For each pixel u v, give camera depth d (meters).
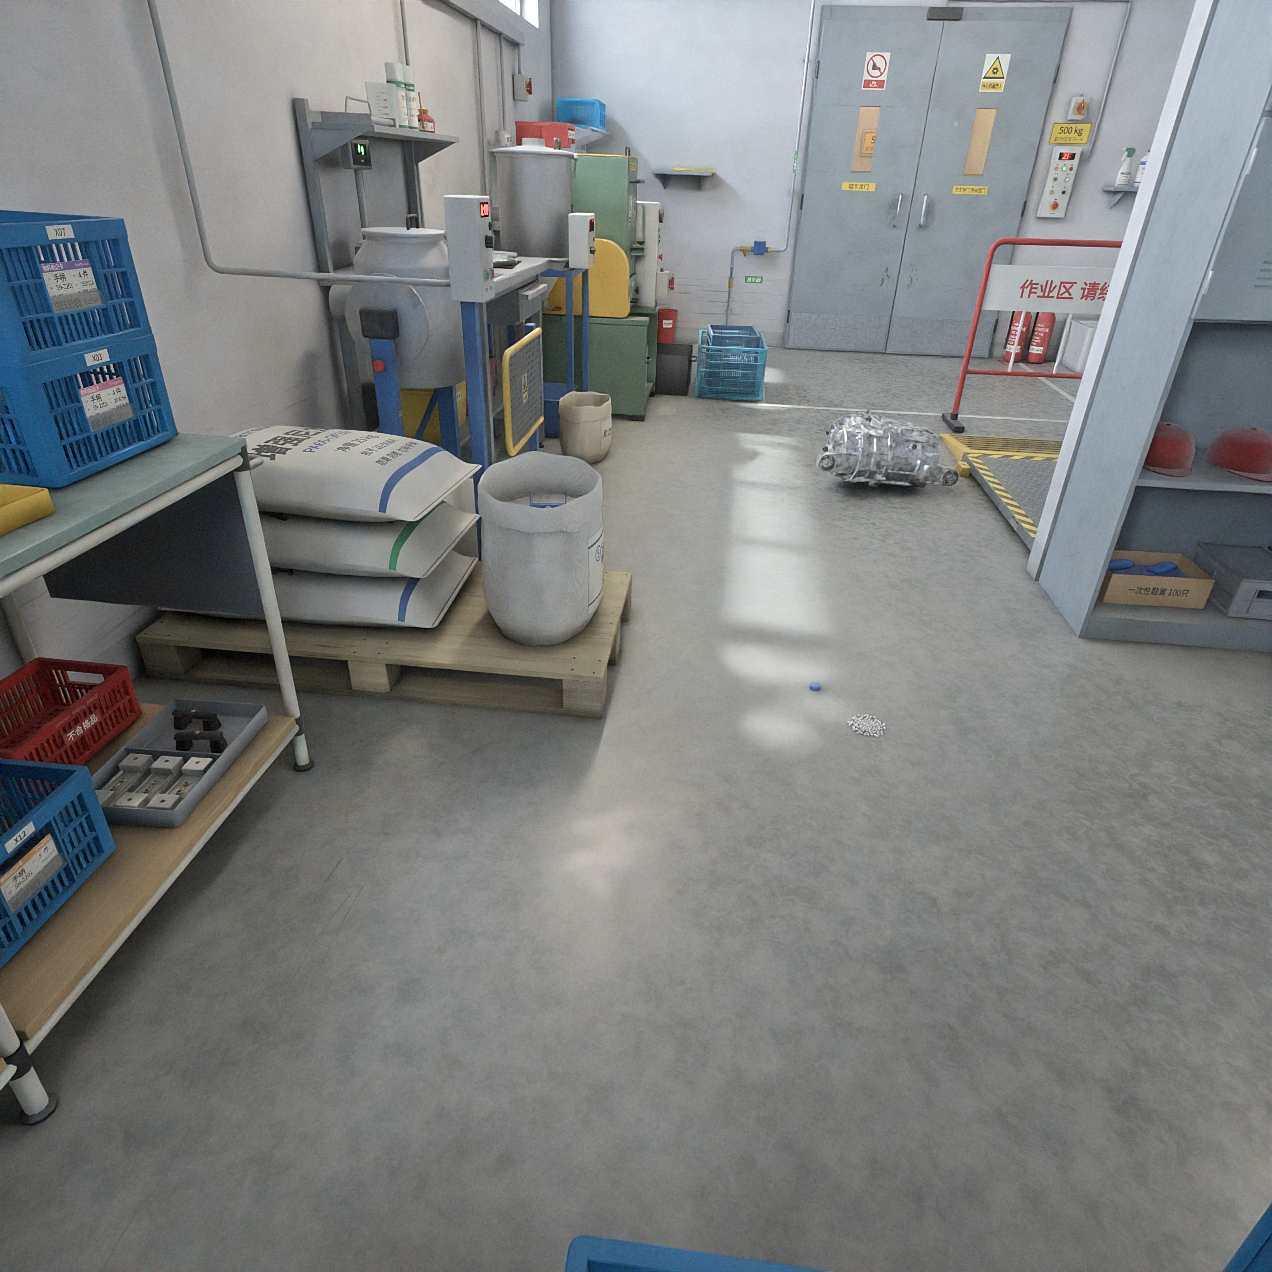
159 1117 1.189
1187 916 1.582
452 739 1.983
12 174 1.707
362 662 2.076
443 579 2.305
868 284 6.433
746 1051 1.302
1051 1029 1.358
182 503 1.659
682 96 6.036
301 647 2.092
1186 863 1.706
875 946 1.489
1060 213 6.080
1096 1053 1.325
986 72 5.731
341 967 1.413
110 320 1.314
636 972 1.422
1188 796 1.894
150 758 1.605
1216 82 2.084
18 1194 1.101
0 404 1.192
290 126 2.697
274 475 2.007
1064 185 5.997
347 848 1.657
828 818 1.782
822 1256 1.064
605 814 1.769
